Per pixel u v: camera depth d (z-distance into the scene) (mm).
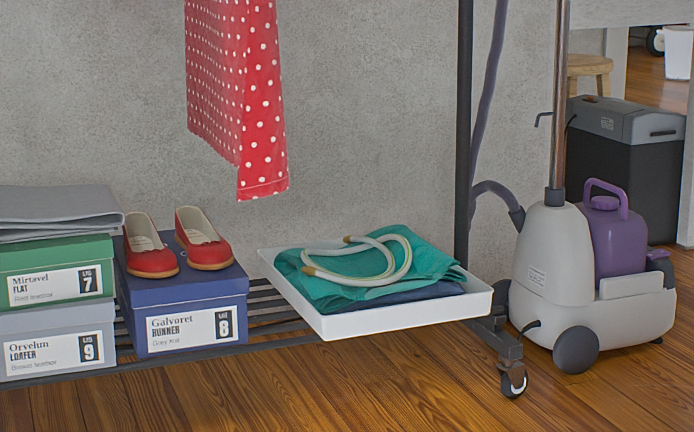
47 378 1625
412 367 2041
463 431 1783
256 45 1483
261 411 1869
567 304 1999
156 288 1655
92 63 2033
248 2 1465
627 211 2032
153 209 2153
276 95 1518
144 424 1828
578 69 2913
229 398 1922
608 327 2023
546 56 2375
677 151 2703
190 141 2141
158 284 1670
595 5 2450
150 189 2139
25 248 1580
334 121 2239
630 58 6411
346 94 2232
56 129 2042
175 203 2165
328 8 2167
